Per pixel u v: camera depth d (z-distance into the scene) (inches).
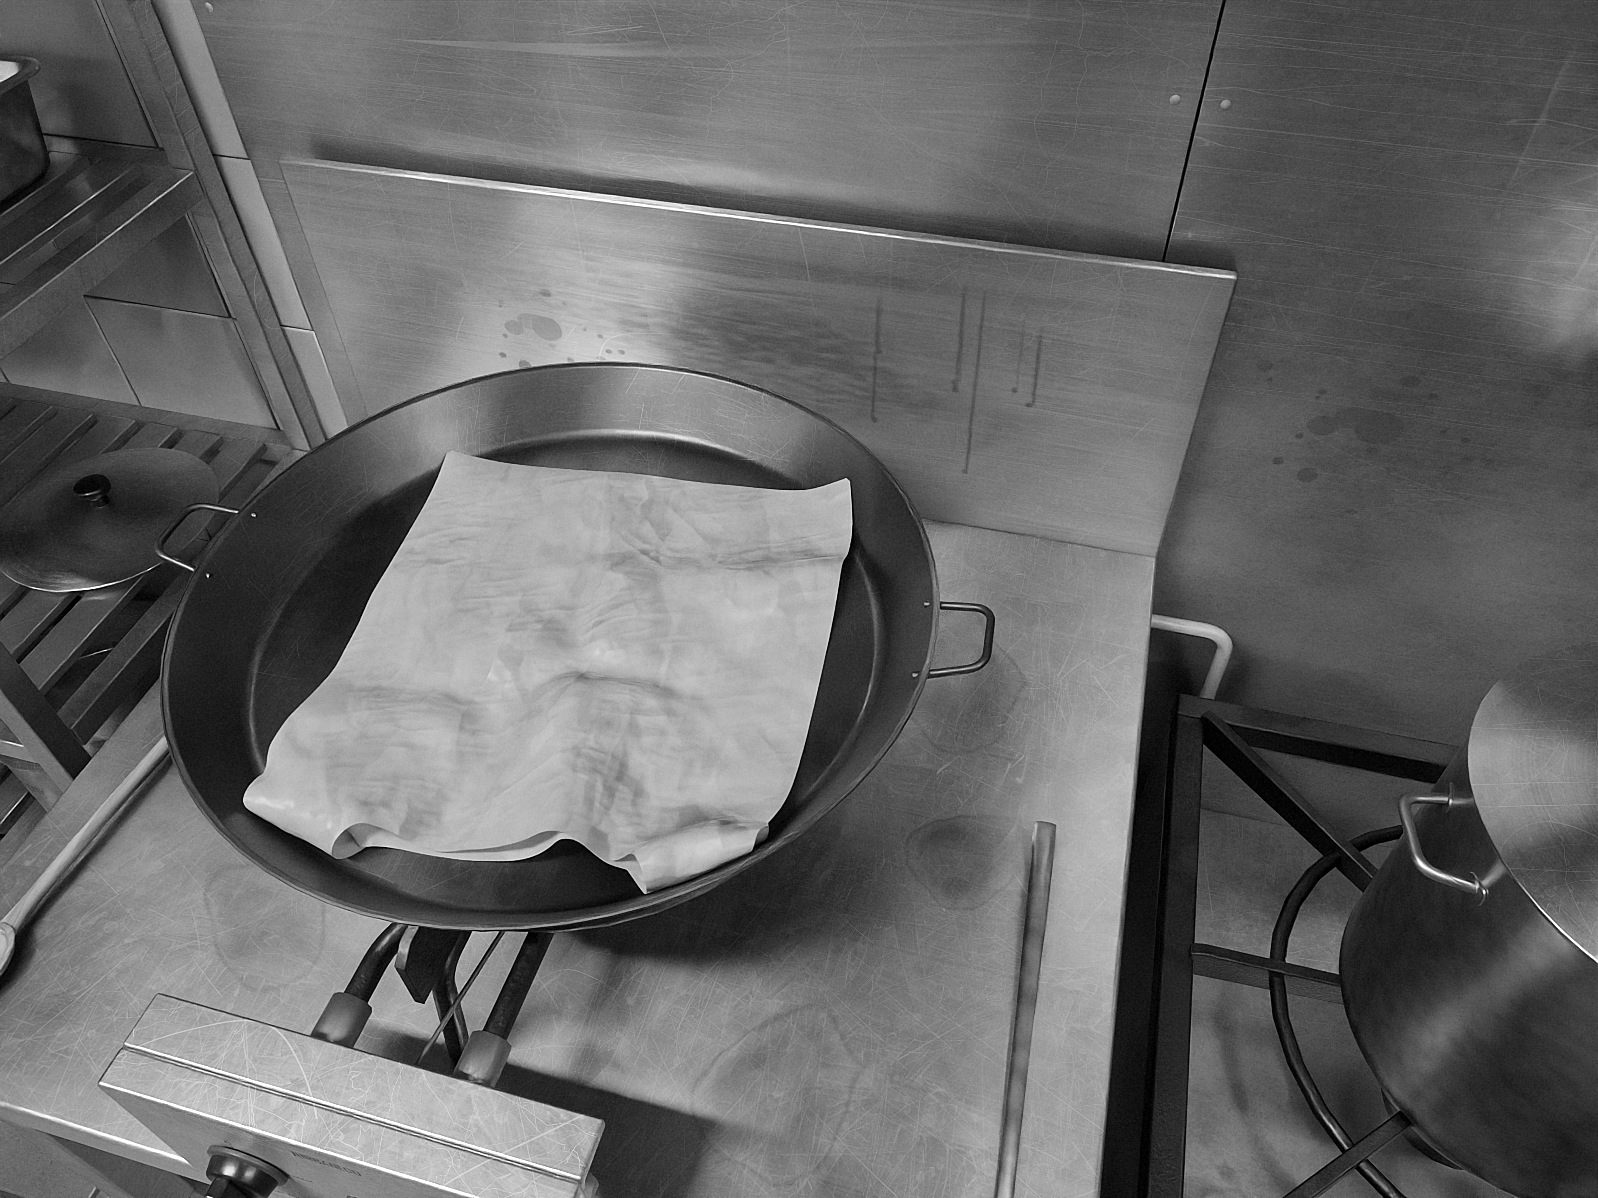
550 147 42.47
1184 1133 36.68
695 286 43.59
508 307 46.69
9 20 44.77
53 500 52.45
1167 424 42.42
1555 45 31.98
